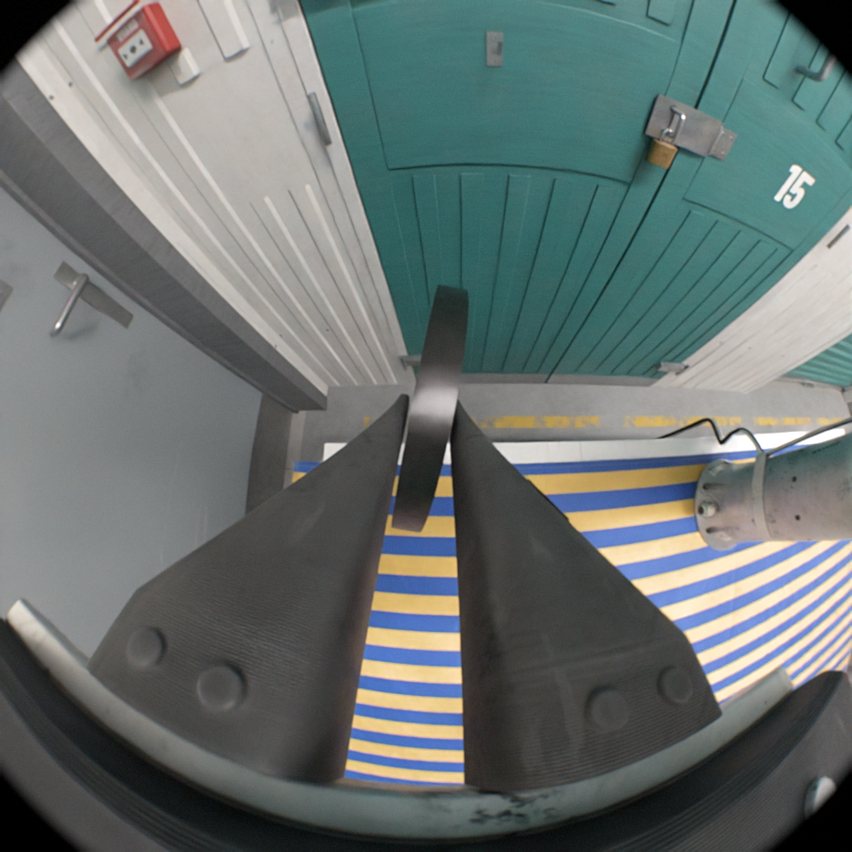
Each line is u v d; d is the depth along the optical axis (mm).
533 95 229
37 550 204
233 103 213
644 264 506
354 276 643
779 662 184
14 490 179
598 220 427
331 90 229
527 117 266
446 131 305
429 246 548
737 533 253
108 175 201
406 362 1015
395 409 85
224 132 256
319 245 535
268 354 823
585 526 351
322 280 650
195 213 393
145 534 489
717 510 286
